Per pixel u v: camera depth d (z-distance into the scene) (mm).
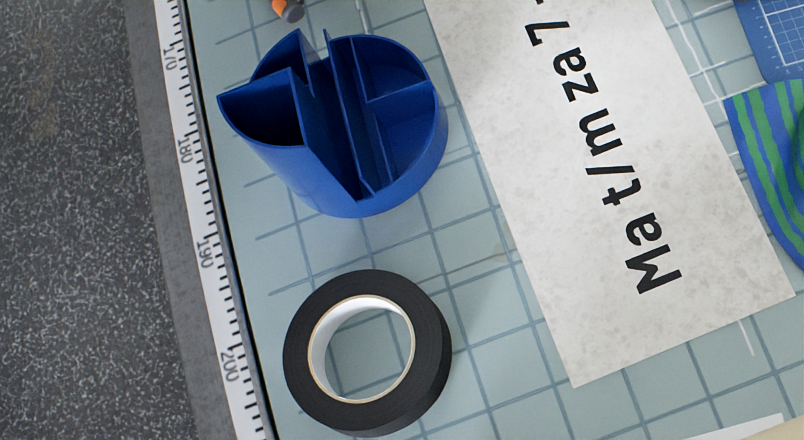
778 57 809
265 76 676
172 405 1652
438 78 811
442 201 778
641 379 734
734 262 760
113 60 1867
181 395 1658
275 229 772
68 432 1638
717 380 734
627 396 731
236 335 746
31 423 1642
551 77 809
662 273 758
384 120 783
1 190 1784
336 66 754
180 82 815
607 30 821
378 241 768
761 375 734
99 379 1667
